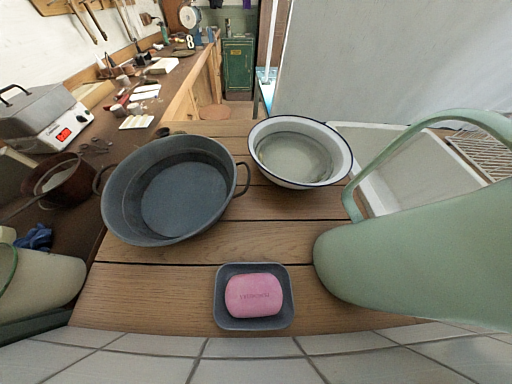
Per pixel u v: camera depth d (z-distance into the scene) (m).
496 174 0.345
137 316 0.193
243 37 1.589
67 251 0.240
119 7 0.787
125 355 0.134
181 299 0.206
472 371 0.096
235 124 0.448
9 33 0.410
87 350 0.134
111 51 0.833
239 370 0.121
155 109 0.510
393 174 0.555
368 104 0.527
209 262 0.234
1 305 0.120
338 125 0.431
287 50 0.388
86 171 0.287
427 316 0.100
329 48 0.384
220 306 0.194
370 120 0.606
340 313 0.195
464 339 0.134
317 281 0.218
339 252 0.173
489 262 0.062
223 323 0.177
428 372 0.099
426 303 0.093
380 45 0.366
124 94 0.563
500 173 0.348
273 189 0.313
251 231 0.263
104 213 0.194
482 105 0.512
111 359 0.125
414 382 0.092
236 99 2.237
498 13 0.296
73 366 0.110
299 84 0.478
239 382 0.107
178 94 0.599
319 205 0.291
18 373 0.096
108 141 0.411
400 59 0.388
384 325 0.185
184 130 0.433
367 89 0.485
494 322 0.066
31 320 0.223
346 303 0.201
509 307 0.058
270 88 0.802
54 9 0.507
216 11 1.605
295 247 0.247
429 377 0.094
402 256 0.104
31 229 0.240
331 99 0.519
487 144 0.425
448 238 0.079
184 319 0.193
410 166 0.488
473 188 0.324
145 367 0.119
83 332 0.170
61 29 0.552
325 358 0.133
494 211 0.062
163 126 0.447
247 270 0.222
